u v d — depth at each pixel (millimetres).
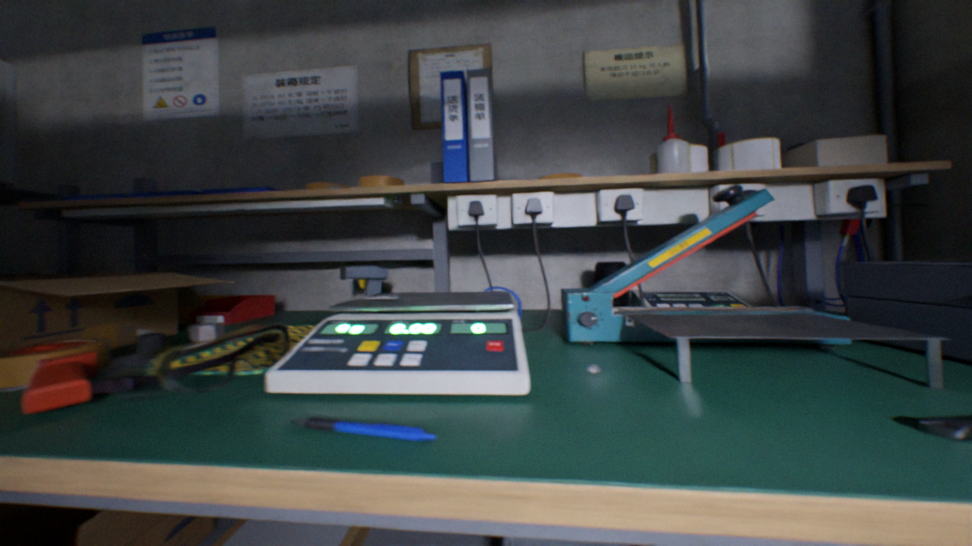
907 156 912
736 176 637
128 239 1193
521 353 382
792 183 680
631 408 319
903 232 897
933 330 449
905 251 896
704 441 260
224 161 1159
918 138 886
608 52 1023
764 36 980
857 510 198
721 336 380
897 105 931
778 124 972
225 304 919
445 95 693
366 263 1098
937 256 856
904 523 196
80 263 1119
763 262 970
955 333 428
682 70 999
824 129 959
